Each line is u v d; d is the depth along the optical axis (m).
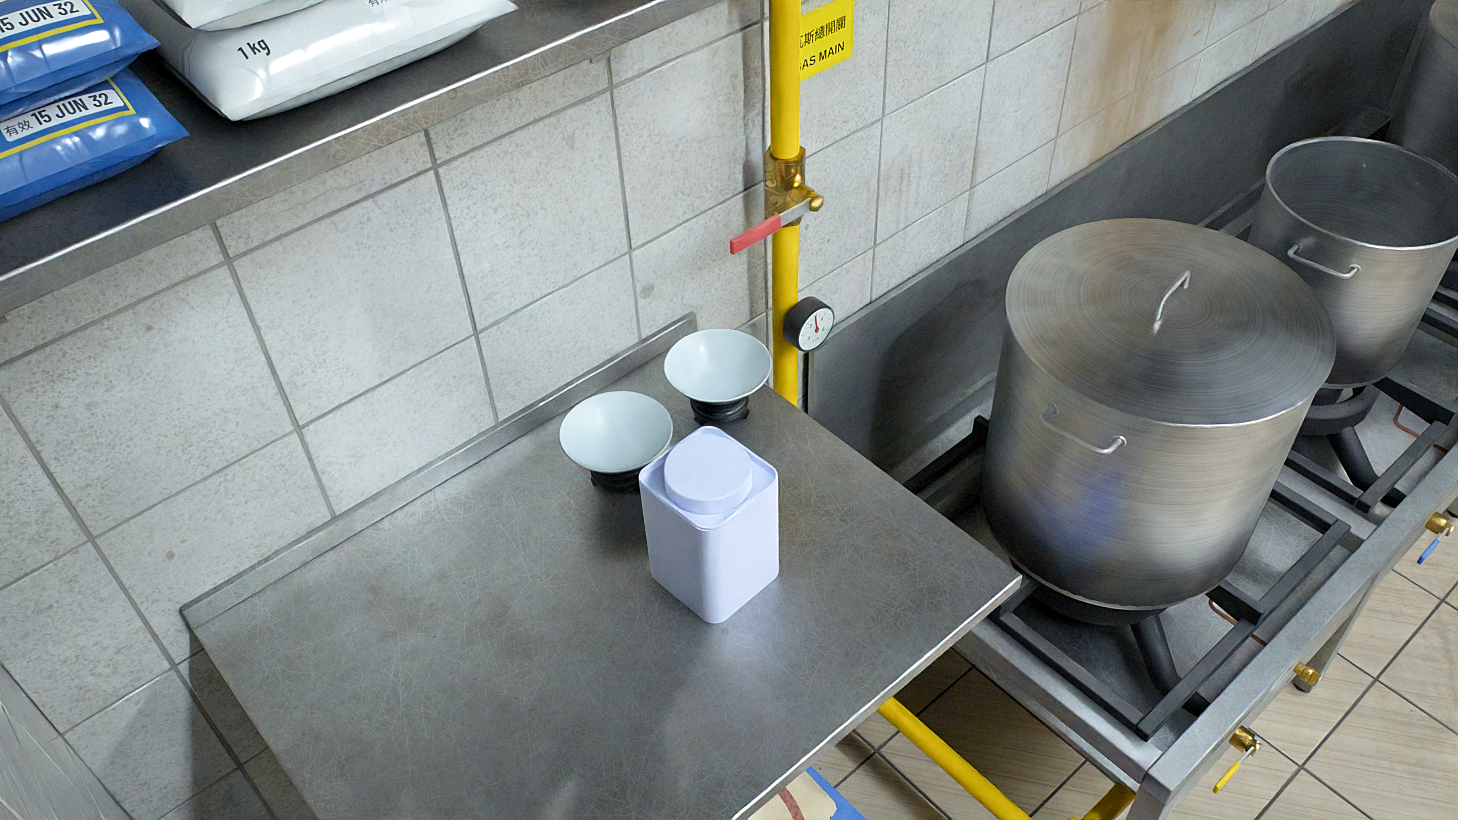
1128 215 2.103
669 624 1.158
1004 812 1.688
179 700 1.220
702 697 1.098
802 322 1.436
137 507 1.062
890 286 1.733
